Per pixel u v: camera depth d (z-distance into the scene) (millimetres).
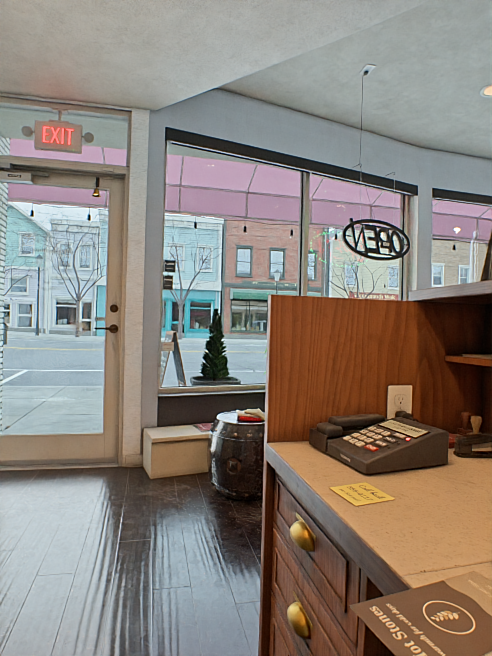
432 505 622
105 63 2418
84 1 1930
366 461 747
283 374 968
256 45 2239
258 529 2065
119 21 2067
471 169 4229
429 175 4112
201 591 1554
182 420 3093
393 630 352
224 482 2371
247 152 3284
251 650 1262
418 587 415
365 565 503
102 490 2497
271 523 964
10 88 2681
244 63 2401
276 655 907
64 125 2841
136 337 2955
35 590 1515
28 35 2168
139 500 2372
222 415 2620
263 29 2111
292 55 2316
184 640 1297
